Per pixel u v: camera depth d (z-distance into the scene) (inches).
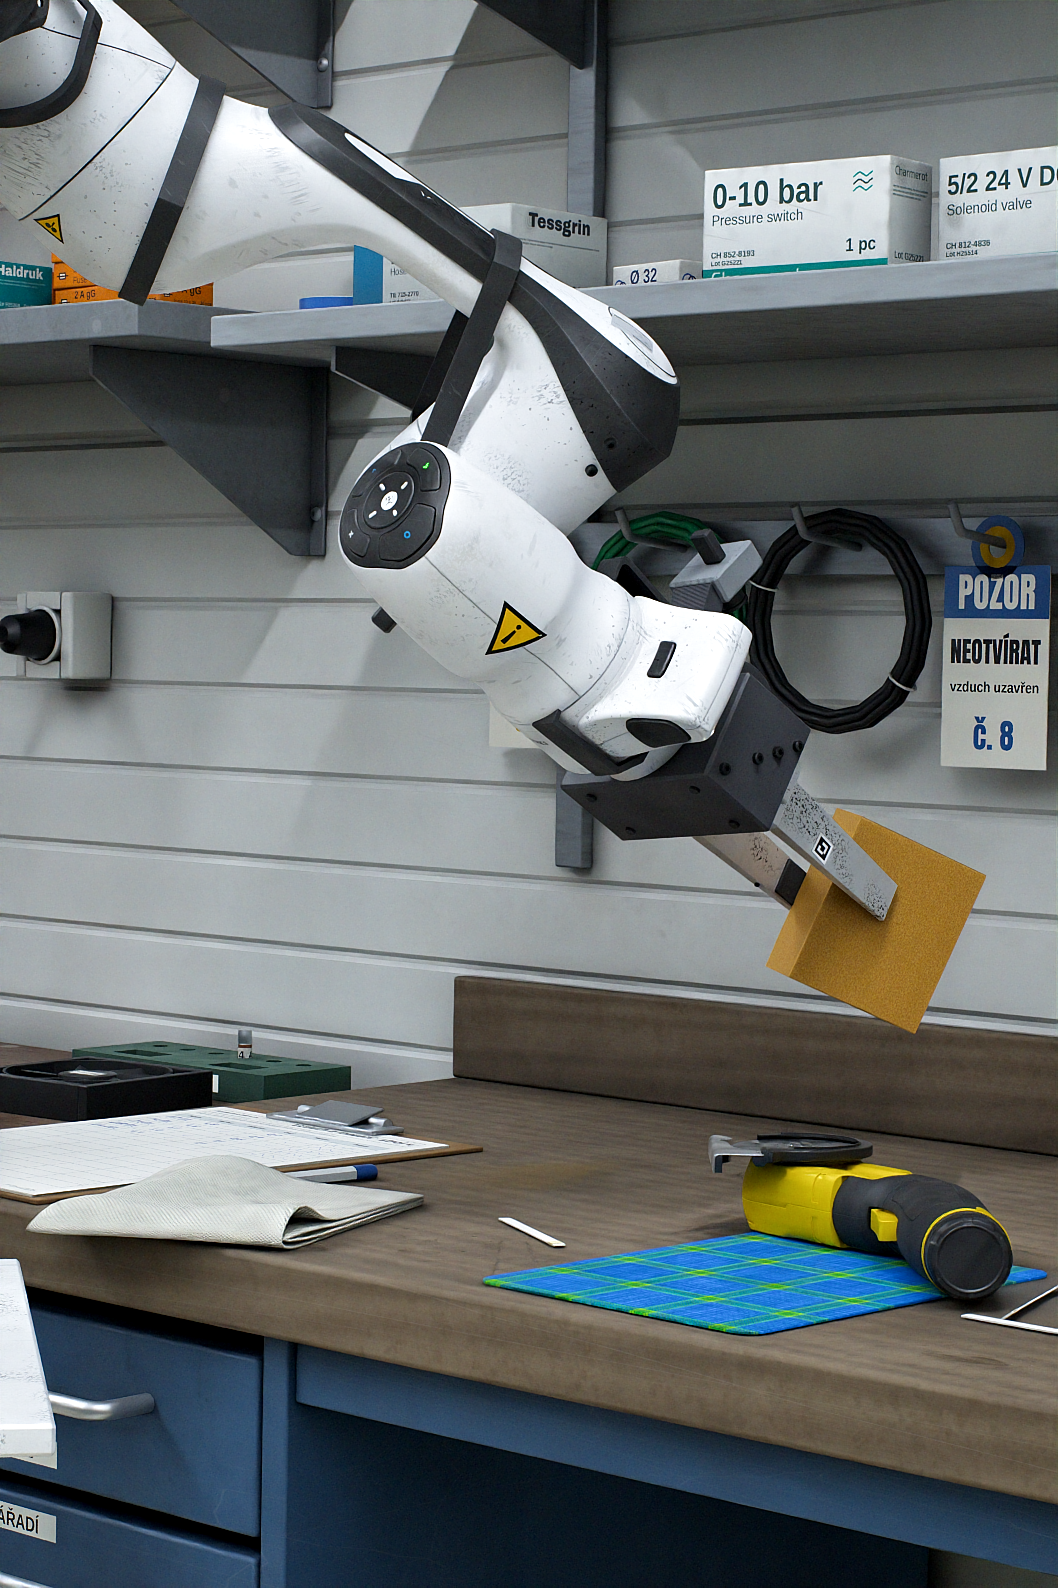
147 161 64.45
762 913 86.79
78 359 95.76
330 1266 64.38
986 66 81.79
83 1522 70.00
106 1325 69.48
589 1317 59.98
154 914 102.21
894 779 83.97
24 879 106.22
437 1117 85.14
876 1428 55.74
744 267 76.57
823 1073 84.70
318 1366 65.66
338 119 96.44
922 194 75.25
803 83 85.46
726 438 87.30
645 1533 74.17
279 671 98.43
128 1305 68.03
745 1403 57.55
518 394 67.01
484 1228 68.92
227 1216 66.52
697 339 79.88
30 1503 71.12
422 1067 94.89
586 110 89.53
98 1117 88.78
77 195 64.56
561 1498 72.07
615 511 85.32
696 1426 58.32
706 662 65.75
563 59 90.77
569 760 67.70
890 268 70.72
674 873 88.71
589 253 82.42
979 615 80.45
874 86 84.01
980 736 80.49
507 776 92.57
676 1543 74.97
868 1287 62.81
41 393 105.27
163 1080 90.62
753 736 68.01
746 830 68.51
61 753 104.93
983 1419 54.33
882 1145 81.64
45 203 64.90
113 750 103.32
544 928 91.76
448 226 66.11
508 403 67.10
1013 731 79.87
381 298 83.00
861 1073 83.92
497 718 90.79
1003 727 80.05
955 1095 82.06
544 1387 60.59
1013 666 79.84
